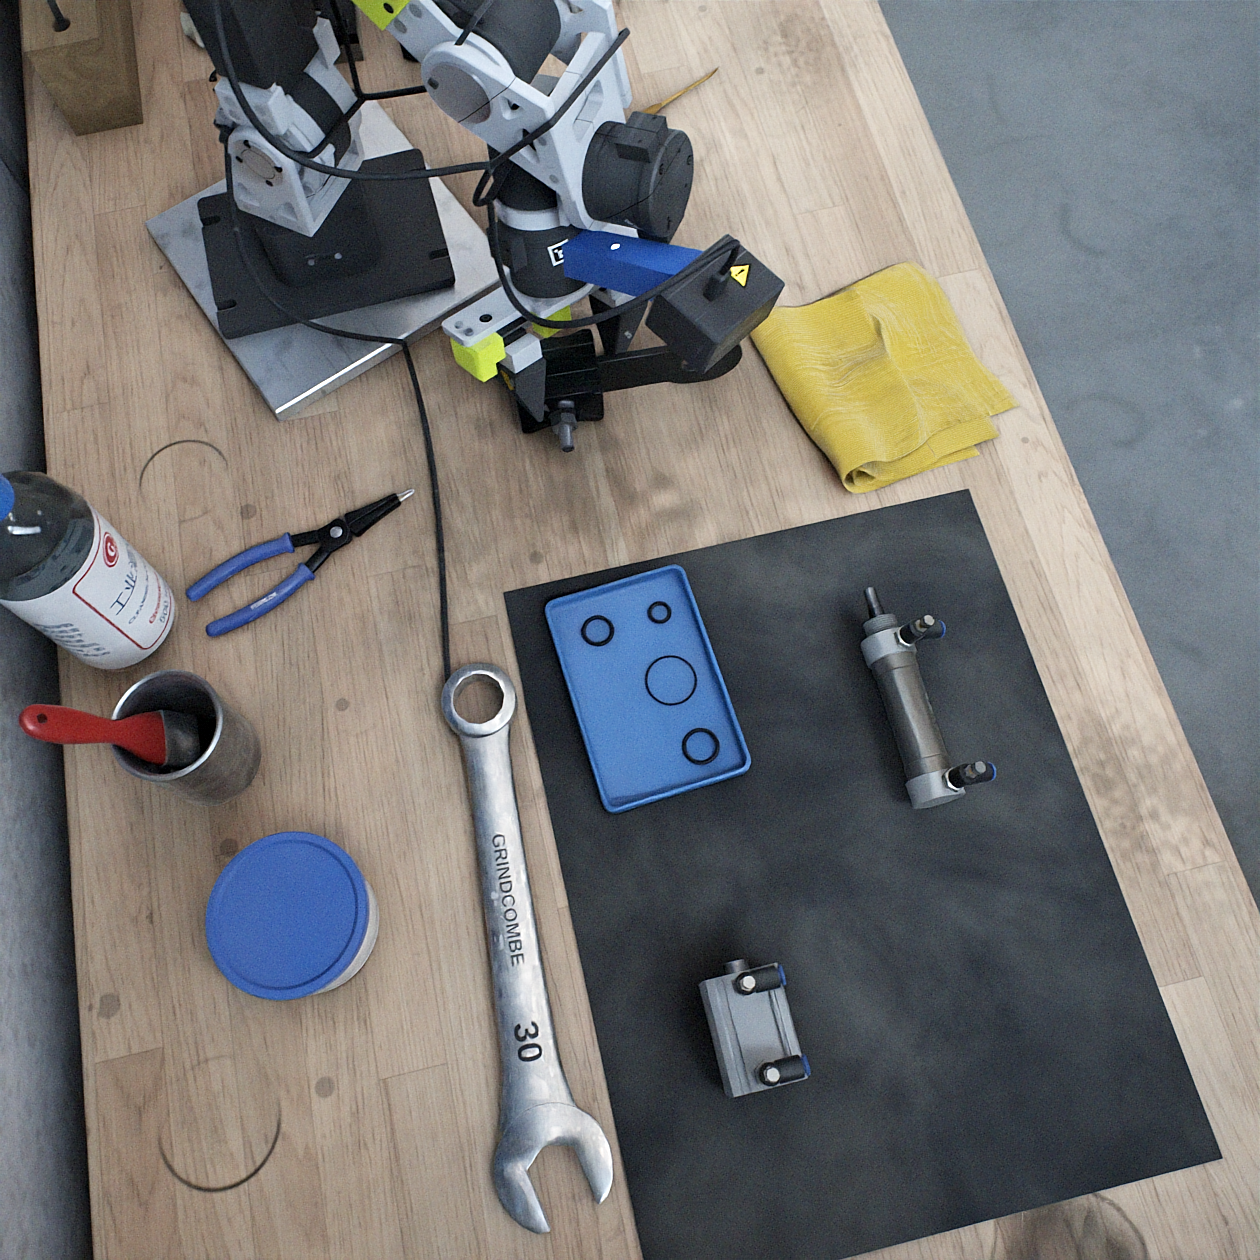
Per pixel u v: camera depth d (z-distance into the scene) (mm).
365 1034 686
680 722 744
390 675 765
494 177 672
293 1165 662
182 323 868
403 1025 687
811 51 949
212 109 941
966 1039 675
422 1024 687
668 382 841
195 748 702
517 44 579
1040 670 757
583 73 602
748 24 961
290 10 671
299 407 833
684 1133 661
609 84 630
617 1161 659
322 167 564
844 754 737
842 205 893
